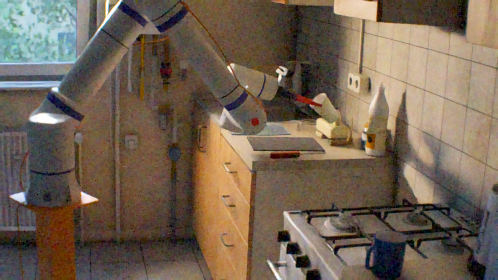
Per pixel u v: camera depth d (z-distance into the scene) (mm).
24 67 3611
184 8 2246
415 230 1919
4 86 3508
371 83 2824
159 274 3501
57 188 2163
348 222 1969
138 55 3681
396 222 2024
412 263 1603
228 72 2363
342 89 3156
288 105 3552
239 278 2682
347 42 3083
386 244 1491
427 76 2335
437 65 2261
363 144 2689
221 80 2344
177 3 2221
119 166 3803
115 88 3658
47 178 2151
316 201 2554
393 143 2620
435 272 1551
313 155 2569
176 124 3760
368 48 2847
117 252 3747
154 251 3794
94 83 2325
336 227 1954
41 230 2245
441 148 2242
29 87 3539
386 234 1564
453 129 2161
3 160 3508
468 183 2066
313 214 2073
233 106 2390
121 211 3868
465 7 2062
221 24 3745
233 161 2769
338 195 2569
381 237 1563
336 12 2352
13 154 3514
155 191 3886
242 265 2623
